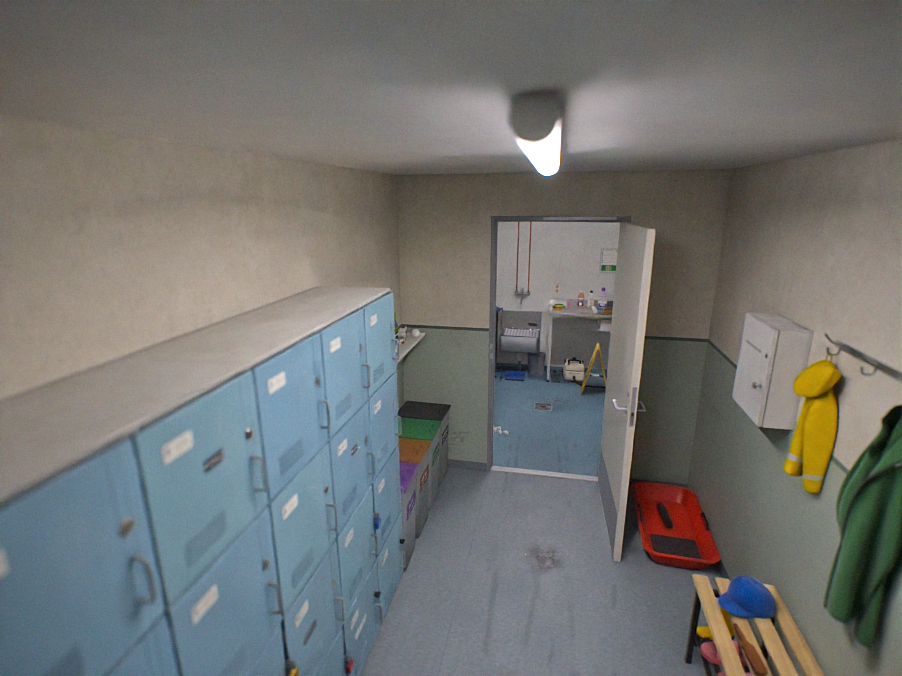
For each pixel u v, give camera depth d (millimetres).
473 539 3329
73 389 1158
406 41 600
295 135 1447
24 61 673
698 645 2359
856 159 1870
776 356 2164
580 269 6193
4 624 741
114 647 937
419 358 4050
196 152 1655
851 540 1592
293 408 1549
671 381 3660
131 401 1086
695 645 2395
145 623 1008
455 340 3941
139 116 1110
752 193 2859
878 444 1549
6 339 1108
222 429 1215
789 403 2205
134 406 1059
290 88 845
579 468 4199
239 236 1903
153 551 1019
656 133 1457
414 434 3525
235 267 1889
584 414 5254
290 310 1982
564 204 3491
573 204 3478
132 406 1059
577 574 3012
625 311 3071
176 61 678
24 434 934
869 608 1592
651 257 2588
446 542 3302
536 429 4918
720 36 589
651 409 3749
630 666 2417
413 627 2646
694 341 3549
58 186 1205
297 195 2309
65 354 1245
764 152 2085
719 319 3309
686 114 1132
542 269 6294
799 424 2014
